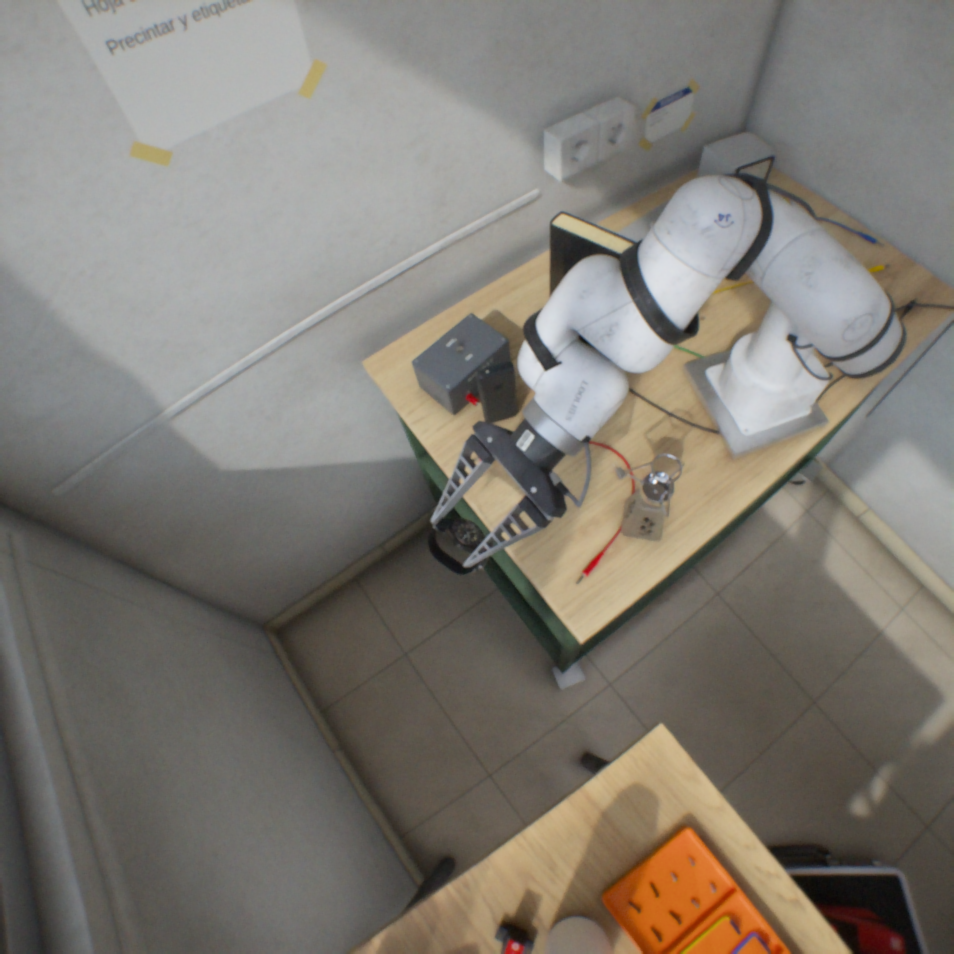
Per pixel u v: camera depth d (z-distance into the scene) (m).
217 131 0.576
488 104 0.770
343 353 0.984
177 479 0.942
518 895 0.579
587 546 0.798
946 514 1.307
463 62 0.693
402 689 1.523
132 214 0.582
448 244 0.934
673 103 0.992
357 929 0.860
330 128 0.659
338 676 1.552
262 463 1.061
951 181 0.890
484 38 0.682
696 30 0.879
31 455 0.711
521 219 1.003
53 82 0.448
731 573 1.584
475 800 1.372
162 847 0.601
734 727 1.391
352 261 0.846
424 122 0.733
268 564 1.342
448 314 1.012
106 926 0.474
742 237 0.439
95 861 0.506
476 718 1.471
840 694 1.394
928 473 1.294
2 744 0.536
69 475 0.779
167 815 0.648
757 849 0.575
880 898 1.117
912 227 0.998
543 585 0.779
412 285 0.965
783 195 0.464
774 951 0.527
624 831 0.601
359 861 1.060
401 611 1.625
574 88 0.836
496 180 0.896
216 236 0.673
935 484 1.292
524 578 1.121
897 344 0.543
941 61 0.804
